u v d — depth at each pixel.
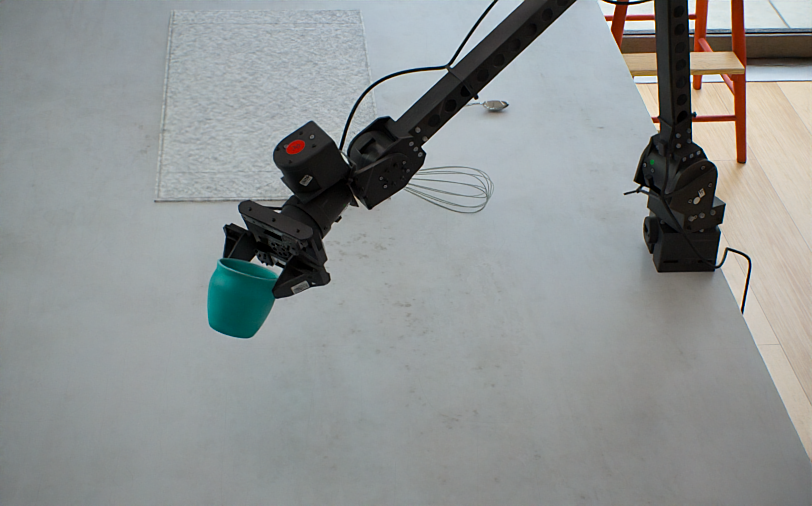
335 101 2.670
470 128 2.614
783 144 4.274
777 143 4.278
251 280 1.821
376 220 2.358
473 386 2.024
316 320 2.135
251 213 1.875
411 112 1.935
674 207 2.180
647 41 4.639
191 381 2.012
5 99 2.642
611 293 2.216
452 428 1.951
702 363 2.084
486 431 1.948
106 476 1.853
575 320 2.157
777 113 4.428
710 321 2.166
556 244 2.319
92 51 2.807
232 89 2.693
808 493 1.872
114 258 2.246
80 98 2.654
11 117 2.589
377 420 1.959
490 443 1.929
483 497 1.845
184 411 1.960
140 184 2.422
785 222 3.930
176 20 2.921
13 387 1.988
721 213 2.235
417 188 2.442
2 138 2.529
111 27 2.894
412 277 2.232
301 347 2.082
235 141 2.540
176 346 2.074
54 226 2.312
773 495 1.867
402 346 2.092
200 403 1.975
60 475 1.852
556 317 2.161
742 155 4.165
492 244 2.313
